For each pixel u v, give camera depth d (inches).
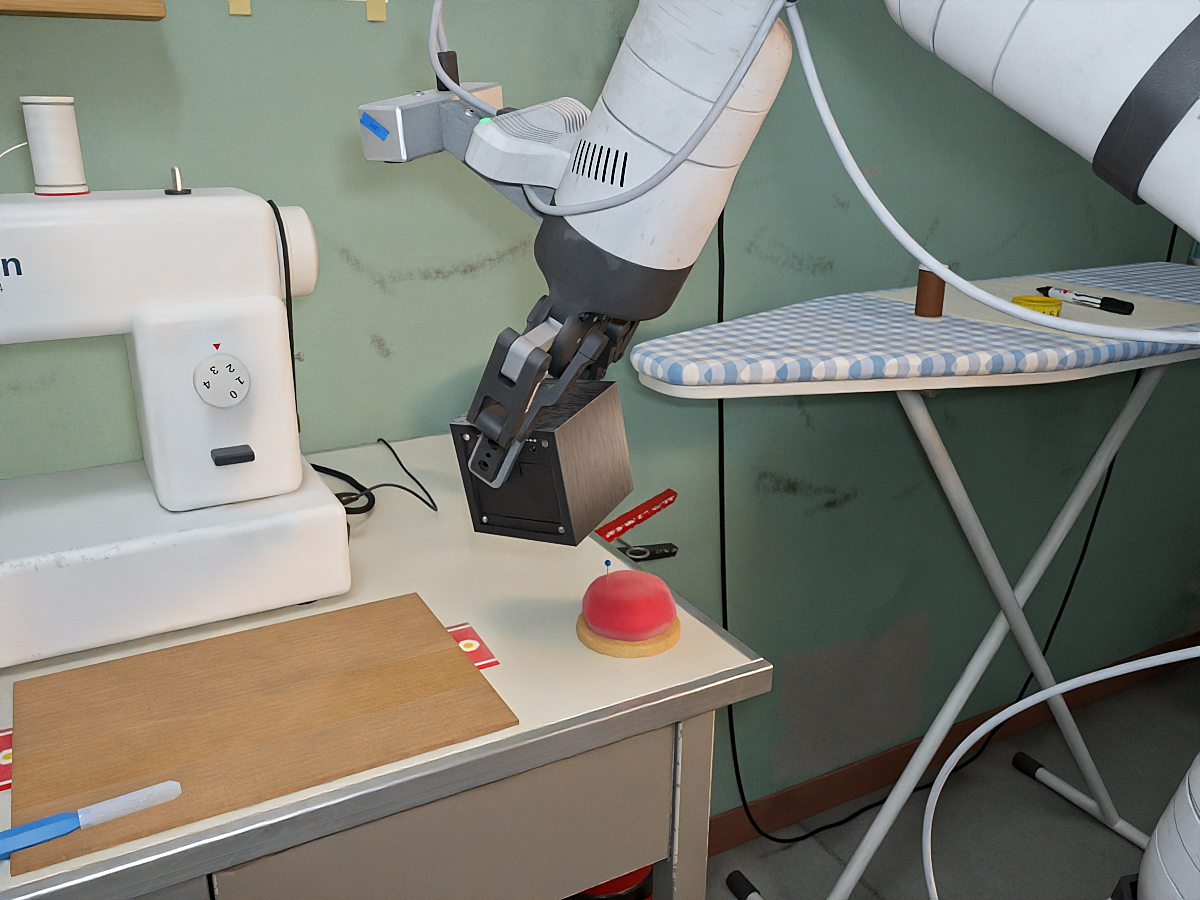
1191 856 14.85
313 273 27.03
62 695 23.07
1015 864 59.02
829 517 56.30
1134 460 69.07
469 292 42.05
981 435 60.54
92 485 28.04
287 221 26.61
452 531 32.47
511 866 24.09
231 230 24.89
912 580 61.37
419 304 41.15
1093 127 12.40
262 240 25.34
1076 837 61.24
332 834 21.39
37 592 23.68
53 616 24.01
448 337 42.18
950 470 44.25
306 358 39.56
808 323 41.22
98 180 34.36
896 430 56.86
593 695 23.46
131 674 23.93
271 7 35.37
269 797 19.82
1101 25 11.85
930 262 14.21
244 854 19.21
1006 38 12.64
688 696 23.69
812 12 46.14
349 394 40.83
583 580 29.16
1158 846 15.75
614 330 20.27
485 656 25.06
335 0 36.30
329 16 36.36
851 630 60.00
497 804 23.32
